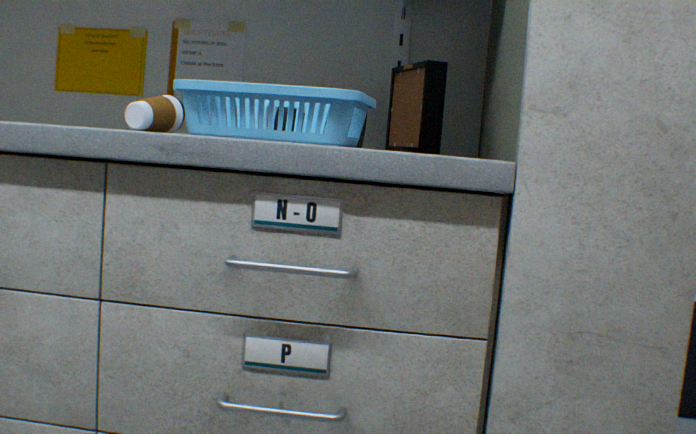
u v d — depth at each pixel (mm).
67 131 947
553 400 937
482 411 987
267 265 926
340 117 980
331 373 975
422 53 1384
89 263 983
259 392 983
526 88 906
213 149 937
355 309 965
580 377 932
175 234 972
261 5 1394
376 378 971
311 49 1396
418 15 1378
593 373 931
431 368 966
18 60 1433
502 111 1109
